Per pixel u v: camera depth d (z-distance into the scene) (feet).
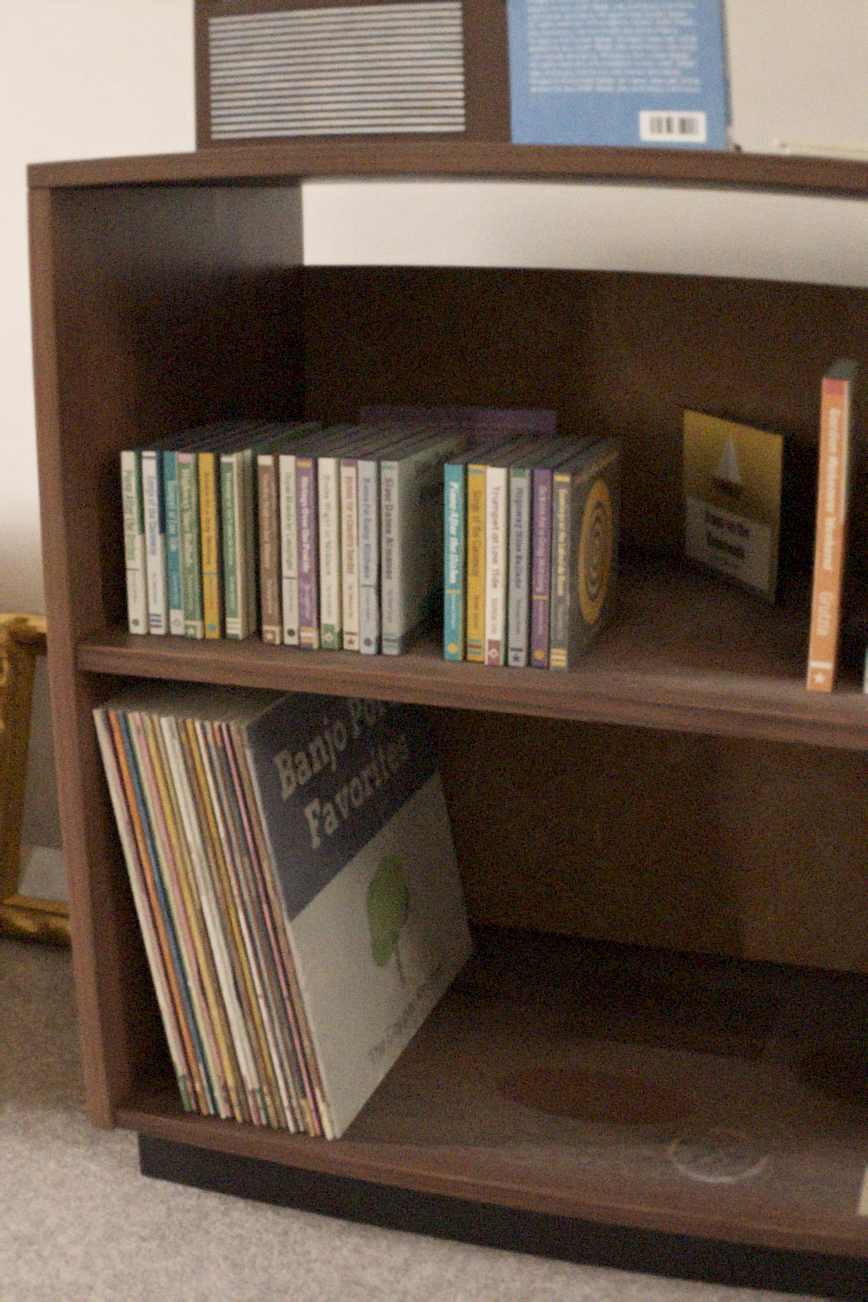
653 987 4.263
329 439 3.343
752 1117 3.617
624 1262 3.463
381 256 4.364
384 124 3.223
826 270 3.919
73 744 3.413
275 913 3.446
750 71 3.793
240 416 3.960
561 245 4.167
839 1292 3.284
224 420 3.666
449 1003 4.218
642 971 4.354
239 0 3.252
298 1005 3.506
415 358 4.181
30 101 4.575
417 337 4.159
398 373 4.213
